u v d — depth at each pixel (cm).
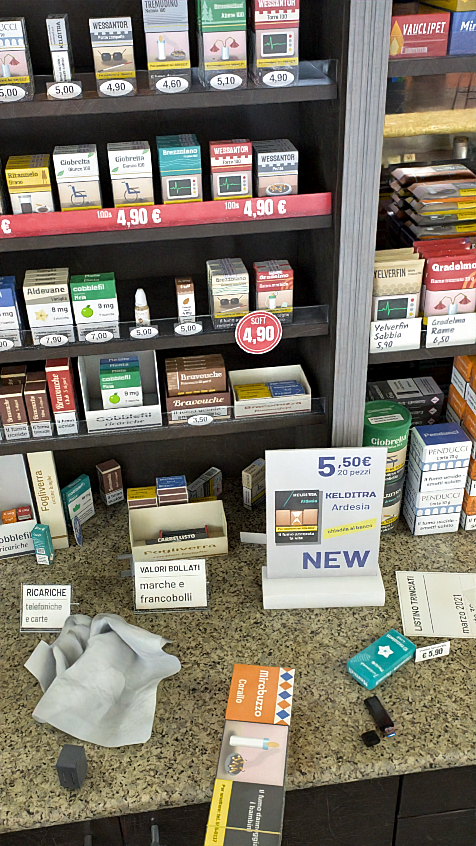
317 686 121.0
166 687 121.7
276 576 135.8
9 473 145.8
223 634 130.1
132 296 133.7
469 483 144.5
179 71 104.5
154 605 134.4
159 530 149.1
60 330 118.8
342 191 107.6
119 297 133.5
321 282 125.4
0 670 125.5
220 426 130.0
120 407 129.3
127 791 107.7
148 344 120.5
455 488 143.9
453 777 117.2
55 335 118.3
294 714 116.9
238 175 110.3
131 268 139.2
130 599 137.3
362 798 117.0
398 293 119.4
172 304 130.5
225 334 121.3
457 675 122.0
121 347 120.2
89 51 120.5
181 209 110.8
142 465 161.3
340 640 128.3
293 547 132.4
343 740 113.1
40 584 141.1
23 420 126.4
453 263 118.6
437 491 143.7
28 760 112.1
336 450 122.1
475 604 133.7
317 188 121.9
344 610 133.7
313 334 123.4
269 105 128.0
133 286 137.3
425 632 129.1
